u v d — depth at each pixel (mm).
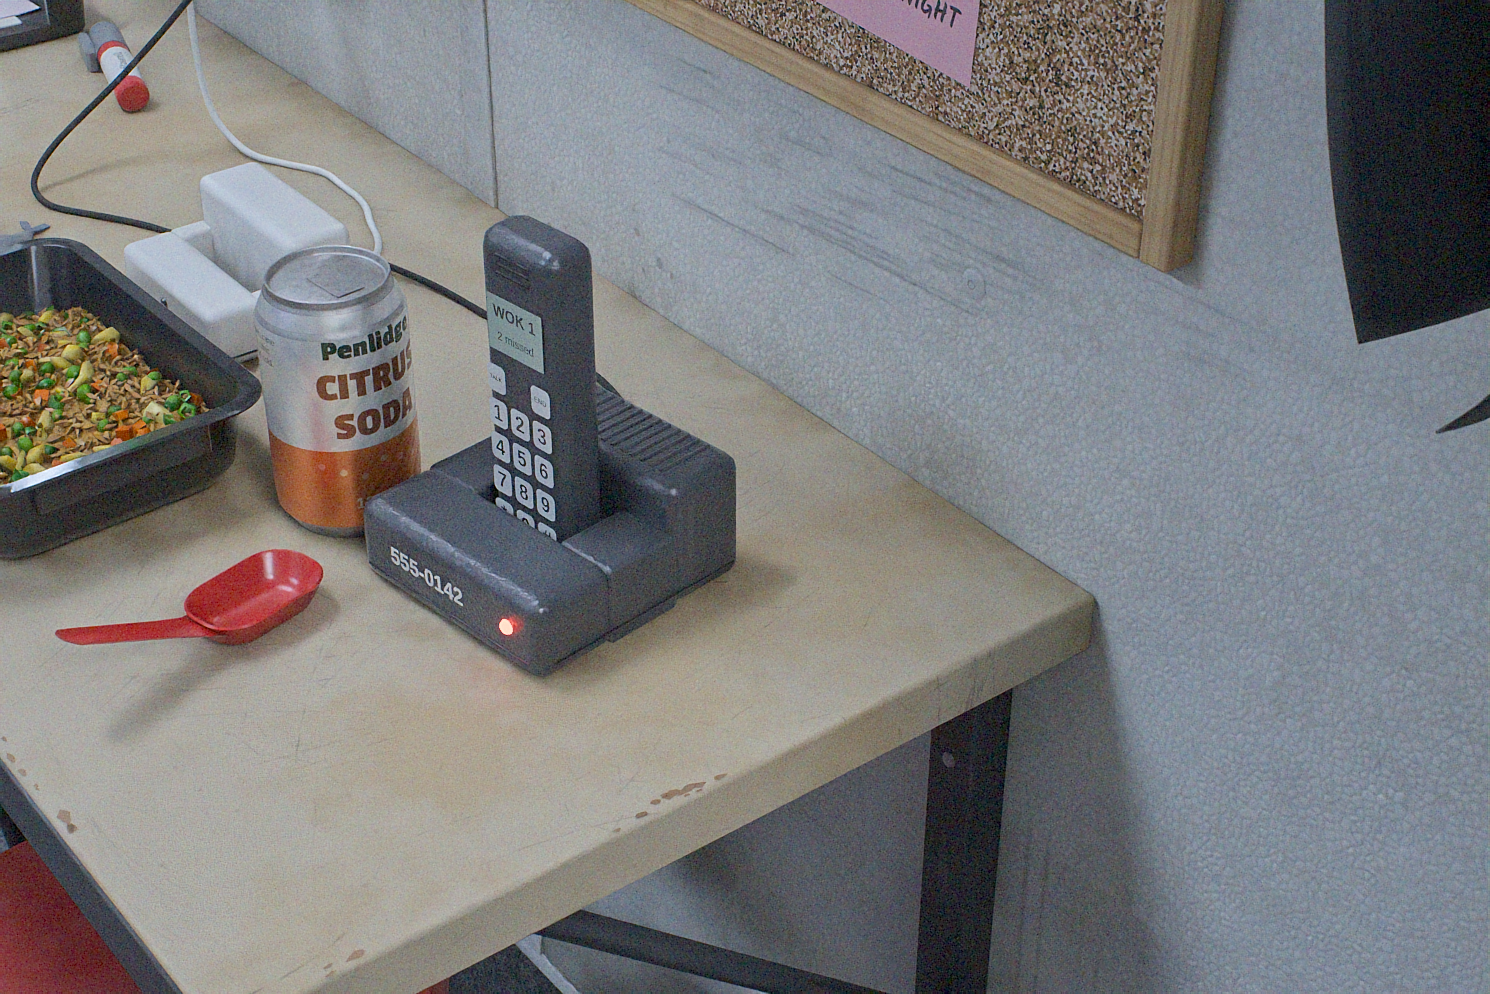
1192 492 927
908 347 1048
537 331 922
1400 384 819
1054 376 972
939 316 1022
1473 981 892
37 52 1511
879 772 1193
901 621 981
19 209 1314
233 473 1078
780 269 1110
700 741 913
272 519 1045
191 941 817
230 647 964
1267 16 811
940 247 1005
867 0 967
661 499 960
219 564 1015
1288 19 804
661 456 976
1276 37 811
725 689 941
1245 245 857
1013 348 988
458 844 861
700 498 968
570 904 867
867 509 1054
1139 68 854
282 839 863
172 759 902
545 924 863
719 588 1001
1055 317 959
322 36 1430
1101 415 956
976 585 1004
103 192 1333
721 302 1163
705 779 893
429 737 914
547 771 897
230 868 849
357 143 1392
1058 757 1062
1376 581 861
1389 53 657
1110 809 1043
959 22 925
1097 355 945
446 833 866
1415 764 877
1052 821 1083
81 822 870
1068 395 969
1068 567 1008
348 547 1027
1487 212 688
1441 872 886
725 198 1128
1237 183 850
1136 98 860
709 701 934
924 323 1033
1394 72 660
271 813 875
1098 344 943
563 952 1616
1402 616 857
